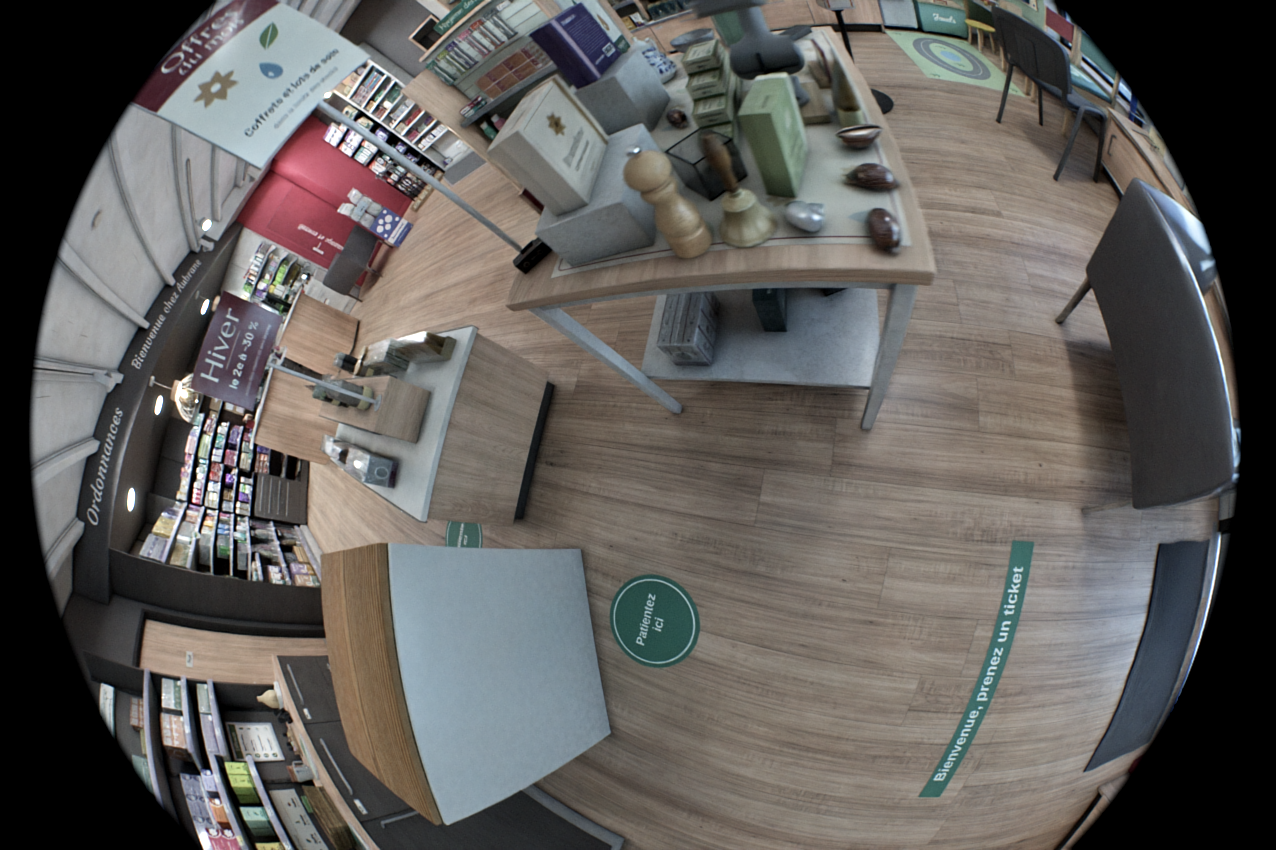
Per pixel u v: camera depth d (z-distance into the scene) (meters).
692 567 1.133
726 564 1.083
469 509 1.257
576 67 0.464
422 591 0.740
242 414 5.351
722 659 0.999
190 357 2.496
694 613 1.086
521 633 0.957
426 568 0.775
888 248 0.324
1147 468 0.218
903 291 0.371
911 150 1.021
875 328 0.771
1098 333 0.520
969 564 0.712
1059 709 0.328
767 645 0.949
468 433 1.233
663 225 0.417
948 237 0.910
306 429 2.715
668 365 1.039
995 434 0.748
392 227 3.742
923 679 0.678
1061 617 0.466
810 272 0.387
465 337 1.190
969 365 0.828
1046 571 0.551
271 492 3.136
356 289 4.516
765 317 0.847
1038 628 0.511
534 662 0.950
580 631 1.180
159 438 1.754
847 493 0.959
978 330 0.823
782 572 0.994
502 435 1.370
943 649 0.678
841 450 0.998
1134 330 0.239
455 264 2.634
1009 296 0.763
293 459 3.909
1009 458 0.709
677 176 0.528
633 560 1.239
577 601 1.228
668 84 0.654
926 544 0.800
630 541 1.264
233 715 0.689
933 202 0.953
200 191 1.198
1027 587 0.579
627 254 0.528
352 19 1.251
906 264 0.319
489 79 1.282
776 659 0.922
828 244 0.373
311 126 2.664
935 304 0.917
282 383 2.556
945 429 0.842
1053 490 0.596
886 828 0.493
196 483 2.154
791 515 1.026
